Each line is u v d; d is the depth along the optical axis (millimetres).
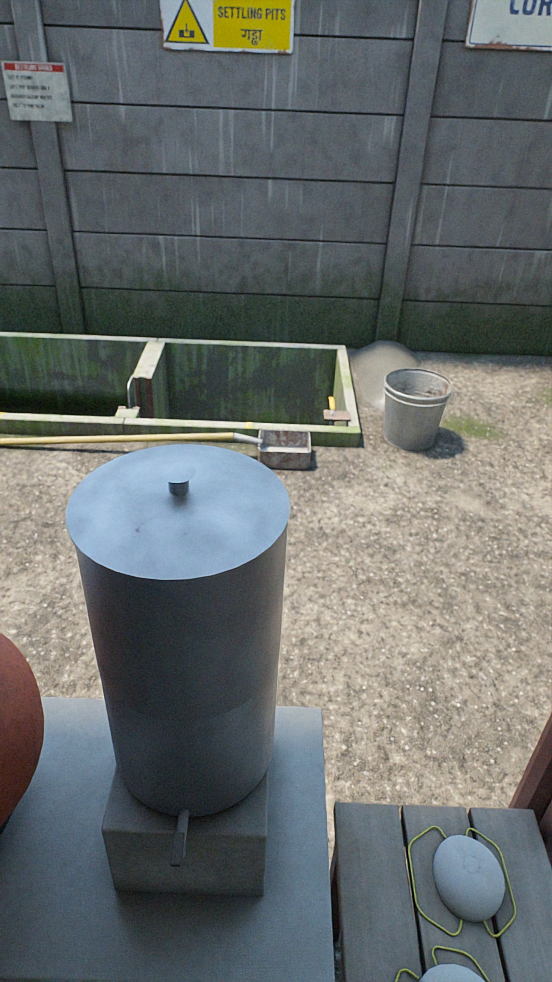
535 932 979
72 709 1096
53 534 2382
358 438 2914
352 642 2010
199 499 624
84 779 996
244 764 764
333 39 2970
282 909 859
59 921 839
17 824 938
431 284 3603
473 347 3814
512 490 2704
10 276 3632
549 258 3507
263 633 659
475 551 2380
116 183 3348
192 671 630
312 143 3216
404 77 3048
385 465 2828
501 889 1000
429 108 3090
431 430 2888
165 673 631
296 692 1853
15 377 3789
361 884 1026
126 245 3523
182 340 3659
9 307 3738
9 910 848
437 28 2911
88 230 3486
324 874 896
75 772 1005
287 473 2753
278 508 636
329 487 2680
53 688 1838
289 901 867
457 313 3699
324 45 2984
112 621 614
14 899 858
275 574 634
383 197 3357
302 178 3310
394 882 1030
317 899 870
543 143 3198
